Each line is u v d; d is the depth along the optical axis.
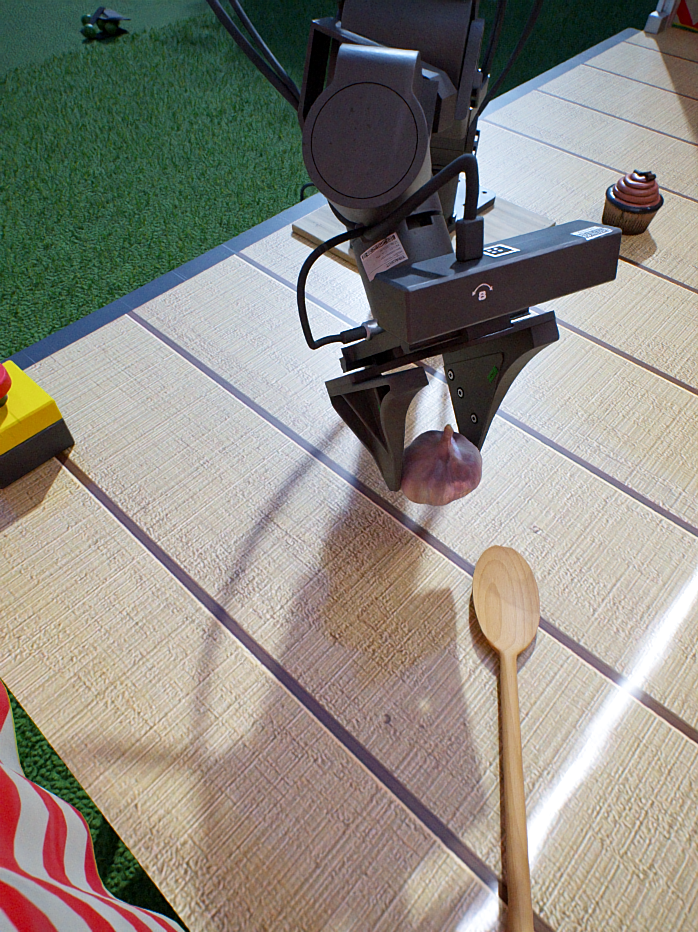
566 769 0.380
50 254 2.143
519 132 0.909
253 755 0.382
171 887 0.340
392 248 0.347
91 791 0.368
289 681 0.410
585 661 0.422
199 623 0.434
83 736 0.387
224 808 0.364
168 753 0.382
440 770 0.378
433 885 0.342
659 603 0.449
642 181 0.709
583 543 0.479
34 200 2.368
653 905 0.338
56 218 2.294
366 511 0.494
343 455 0.529
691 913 0.337
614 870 0.348
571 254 0.295
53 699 0.400
